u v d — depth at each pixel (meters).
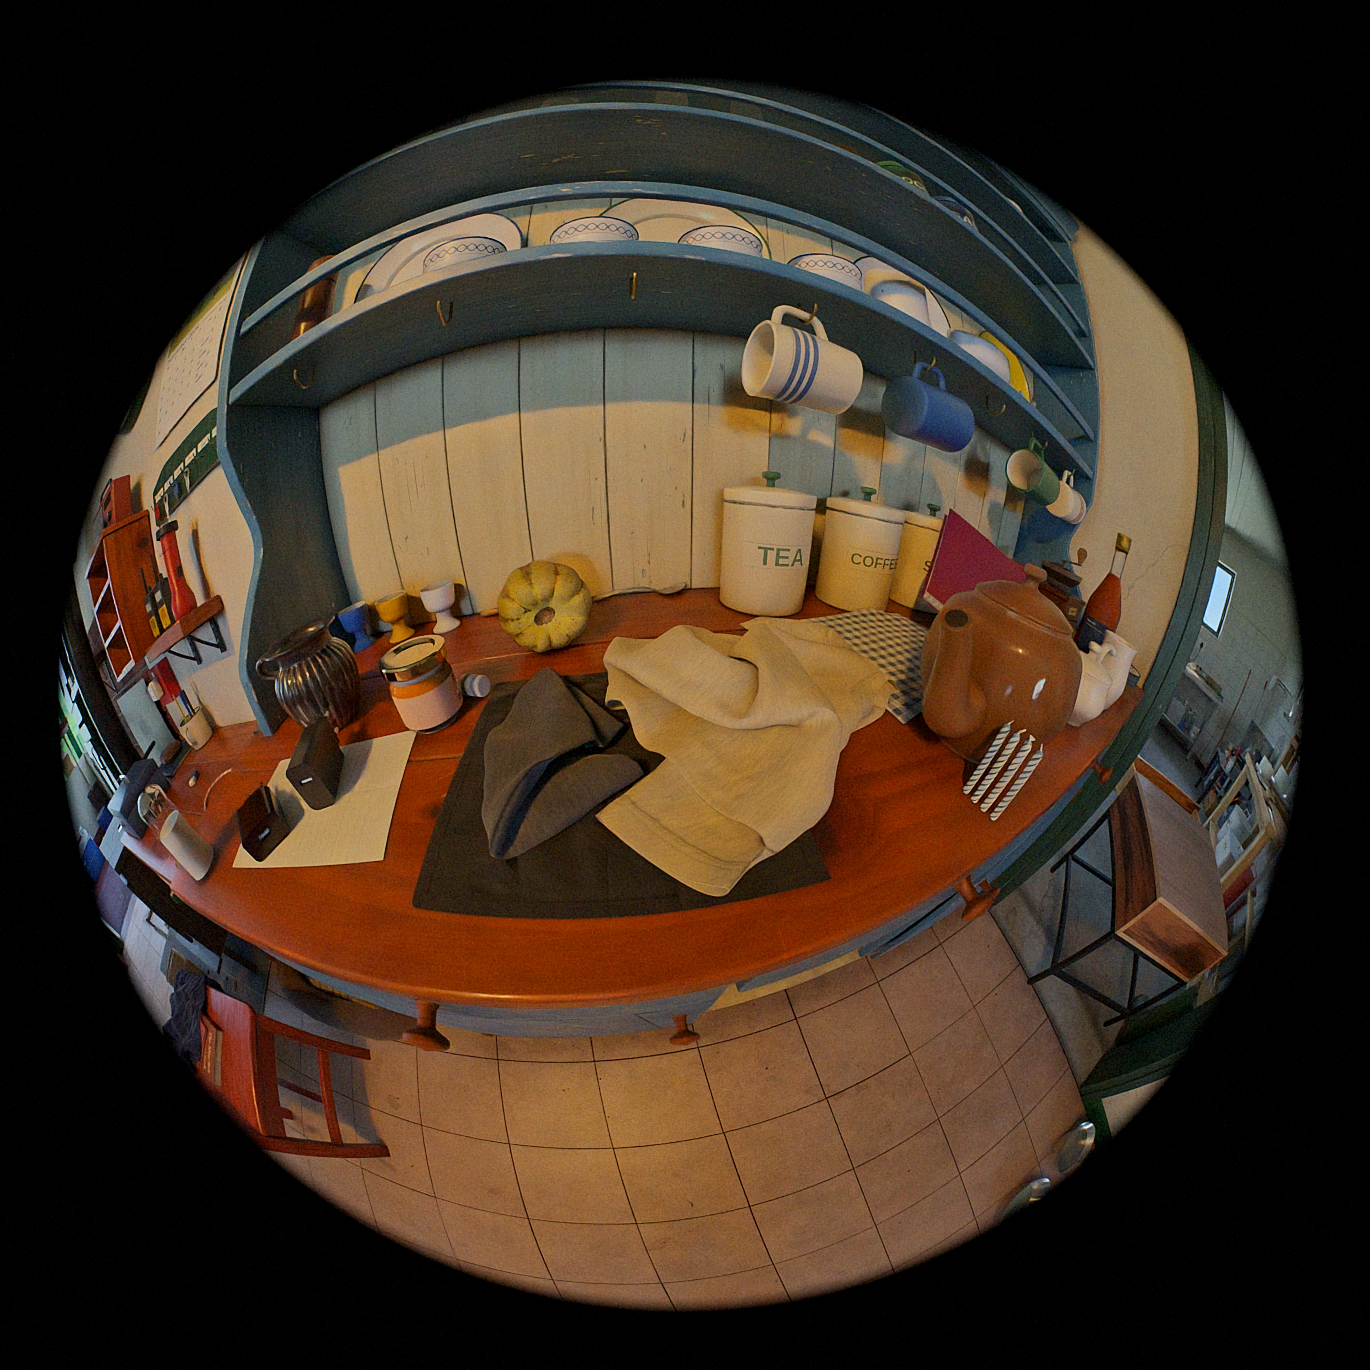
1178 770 0.829
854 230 0.149
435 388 0.256
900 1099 0.343
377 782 0.186
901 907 0.130
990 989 0.521
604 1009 0.179
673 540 0.457
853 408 0.375
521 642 0.309
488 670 0.313
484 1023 0.247
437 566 0.393
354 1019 0.362
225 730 0.353
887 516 0.361
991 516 0.516
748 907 0.140
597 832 0.173
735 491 0.352
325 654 0.200
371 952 0.095
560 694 0.235
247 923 0.066
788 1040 0.565
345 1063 0.266
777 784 0.176
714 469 0.409
